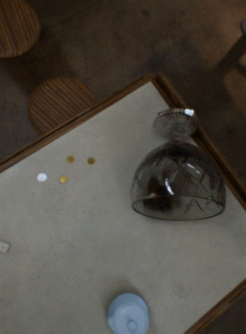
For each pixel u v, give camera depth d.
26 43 1.202
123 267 0.836
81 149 0.869
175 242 0.870
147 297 0.833
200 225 0.890
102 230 0.842
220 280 0.874
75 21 1.734
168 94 0.940
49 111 1.175
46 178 0.840
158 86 0.940
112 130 0.893
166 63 1.787
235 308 1.622
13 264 0.792
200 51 1.836
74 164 0.858
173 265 0.859
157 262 0.853
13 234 0.803
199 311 0.851
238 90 1.836
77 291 0.807
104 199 0.856
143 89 0.930
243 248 0.901
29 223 0.814
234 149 1.770
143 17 1.809
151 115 0.921
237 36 1.895
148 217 0.869
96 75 1.704
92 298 0.810
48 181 0.839
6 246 0.789
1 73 1.618
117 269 0.832
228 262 0.886
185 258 0.868
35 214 0.820
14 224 0.807
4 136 1.568
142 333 0.752
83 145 0.871
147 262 0.848
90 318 0.802
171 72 1.783
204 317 0.851
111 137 0.889
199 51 1.835
